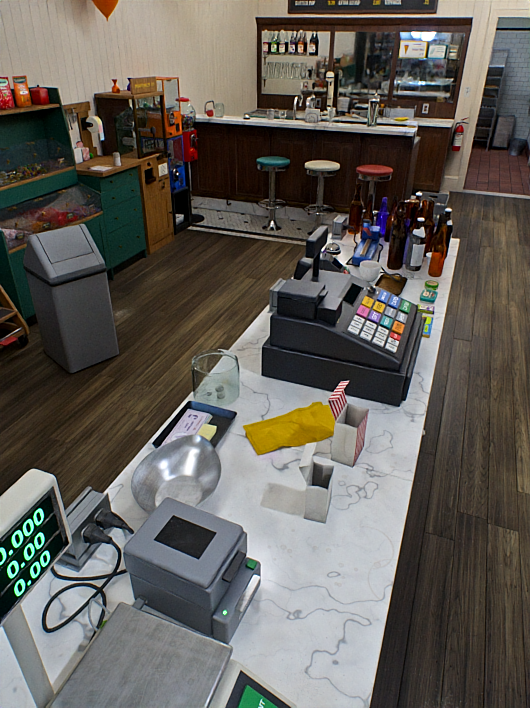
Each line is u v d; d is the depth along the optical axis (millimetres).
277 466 1249
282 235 5564
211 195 6169
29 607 933
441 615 1900
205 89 6210
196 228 5735
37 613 924
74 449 2640
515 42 9630
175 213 5422
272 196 5562
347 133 5399
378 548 1051
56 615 921
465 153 7011
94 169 4080
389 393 1442
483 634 1841
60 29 3982
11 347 3497
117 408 2936
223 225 5838
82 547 997
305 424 1381
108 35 4485
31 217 3849
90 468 2525
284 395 1498
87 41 4269
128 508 1132
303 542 1061
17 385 3118
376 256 2474
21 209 3954
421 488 2438
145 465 1177
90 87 4405
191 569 833
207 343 3574
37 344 3535
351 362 1450
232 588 891
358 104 6939
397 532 1085
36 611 927
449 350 3531
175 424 1368
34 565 616
